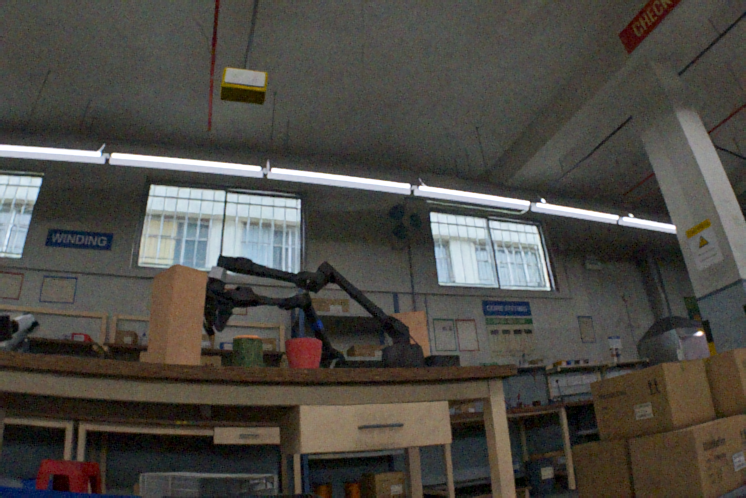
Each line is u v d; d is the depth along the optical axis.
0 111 3.480
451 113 4.256
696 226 2.725
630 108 3.322
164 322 1.141
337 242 4.463
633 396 1.912
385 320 1.402
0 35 2.765
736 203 2.727
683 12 2.719
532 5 2.487
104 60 3.217
